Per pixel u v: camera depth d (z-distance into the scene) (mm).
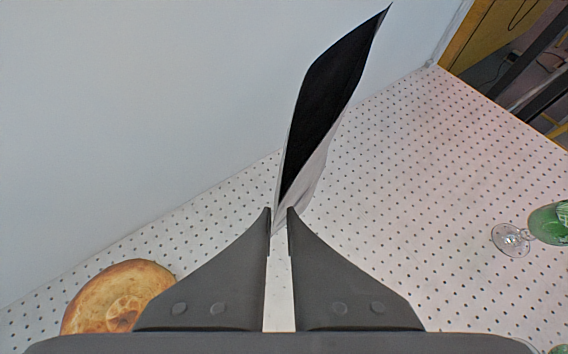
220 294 83
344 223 578
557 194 604
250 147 595
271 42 409
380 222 577
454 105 738
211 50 359
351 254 545
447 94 759
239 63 403
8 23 228
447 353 58
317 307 79
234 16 342
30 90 273
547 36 975
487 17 1303
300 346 59
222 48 367
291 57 458
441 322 483
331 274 93
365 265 534
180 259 556
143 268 500
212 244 561
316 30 445
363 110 736
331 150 673
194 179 561
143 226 581
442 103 742
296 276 96
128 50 299
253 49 399
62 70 276
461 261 534
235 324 73
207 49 355
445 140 680
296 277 95
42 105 290
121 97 335
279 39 413
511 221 574
